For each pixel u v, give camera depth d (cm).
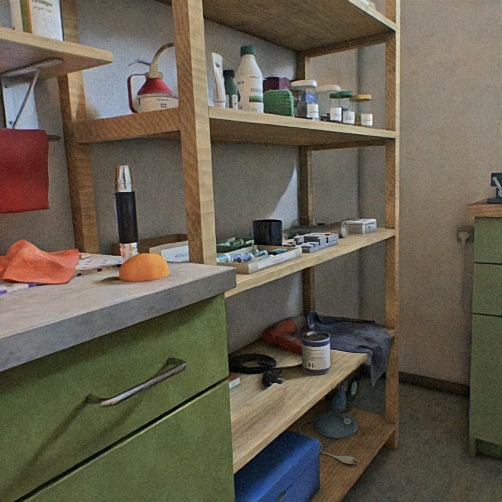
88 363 55.5
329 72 192.8
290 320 160.0
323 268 197.8
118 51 108.9
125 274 66.7
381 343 153.1
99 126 92.0
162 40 119.5
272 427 104.6
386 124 156.4
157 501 65.9
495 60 184.1
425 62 198.7
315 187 188.4
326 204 196.9
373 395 213.3
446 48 193.4
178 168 126.2
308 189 176.7
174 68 123.3
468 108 191.9
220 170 140.3
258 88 101.1
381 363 149.1
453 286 205.4
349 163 213.1
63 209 99.7
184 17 76.2
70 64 82.8
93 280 68.4
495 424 157.8
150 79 103.6
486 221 150.3
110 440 58.8
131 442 61.5
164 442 66.4
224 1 119.0
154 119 83.3
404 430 184.0
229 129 103.1
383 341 154.8
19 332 46.4
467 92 191.3
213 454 75.4
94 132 93.1
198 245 81.7
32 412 50.3
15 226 91.8
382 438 161.2
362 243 137.6
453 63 192.7
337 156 202.9
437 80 197.1
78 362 54.4
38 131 86.7
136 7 112.4
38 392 50.7
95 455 58.0
